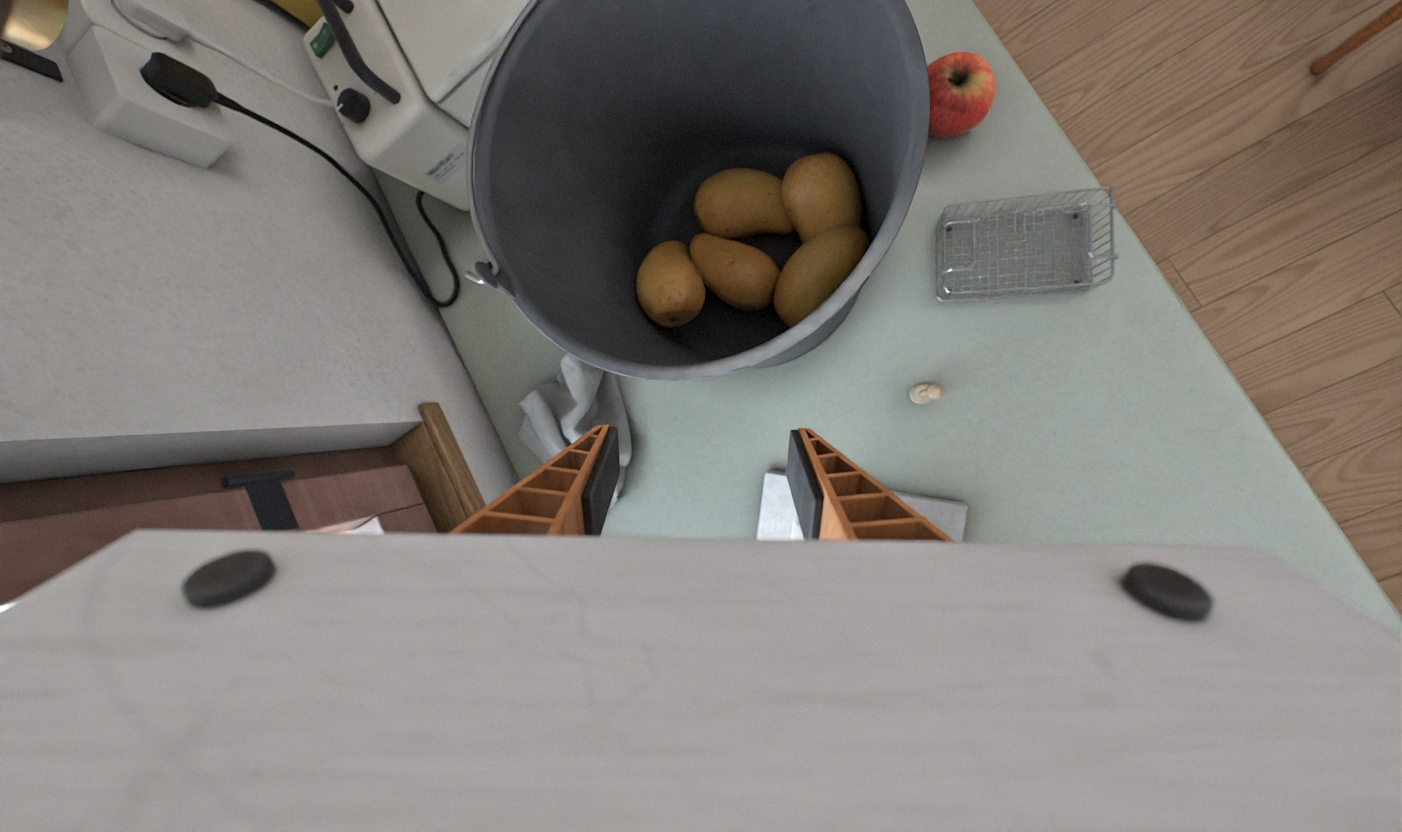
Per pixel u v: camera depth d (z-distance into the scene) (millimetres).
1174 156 1197
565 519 88
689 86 453
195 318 425
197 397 396
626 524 614
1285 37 1138
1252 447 447
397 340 618
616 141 464
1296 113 1134
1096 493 479
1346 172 1111
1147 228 1213
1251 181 1157
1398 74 1086
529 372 650
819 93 424
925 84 271
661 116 475
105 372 354
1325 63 1094
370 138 509
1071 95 1254
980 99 453
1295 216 1136
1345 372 1115
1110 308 475
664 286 491
